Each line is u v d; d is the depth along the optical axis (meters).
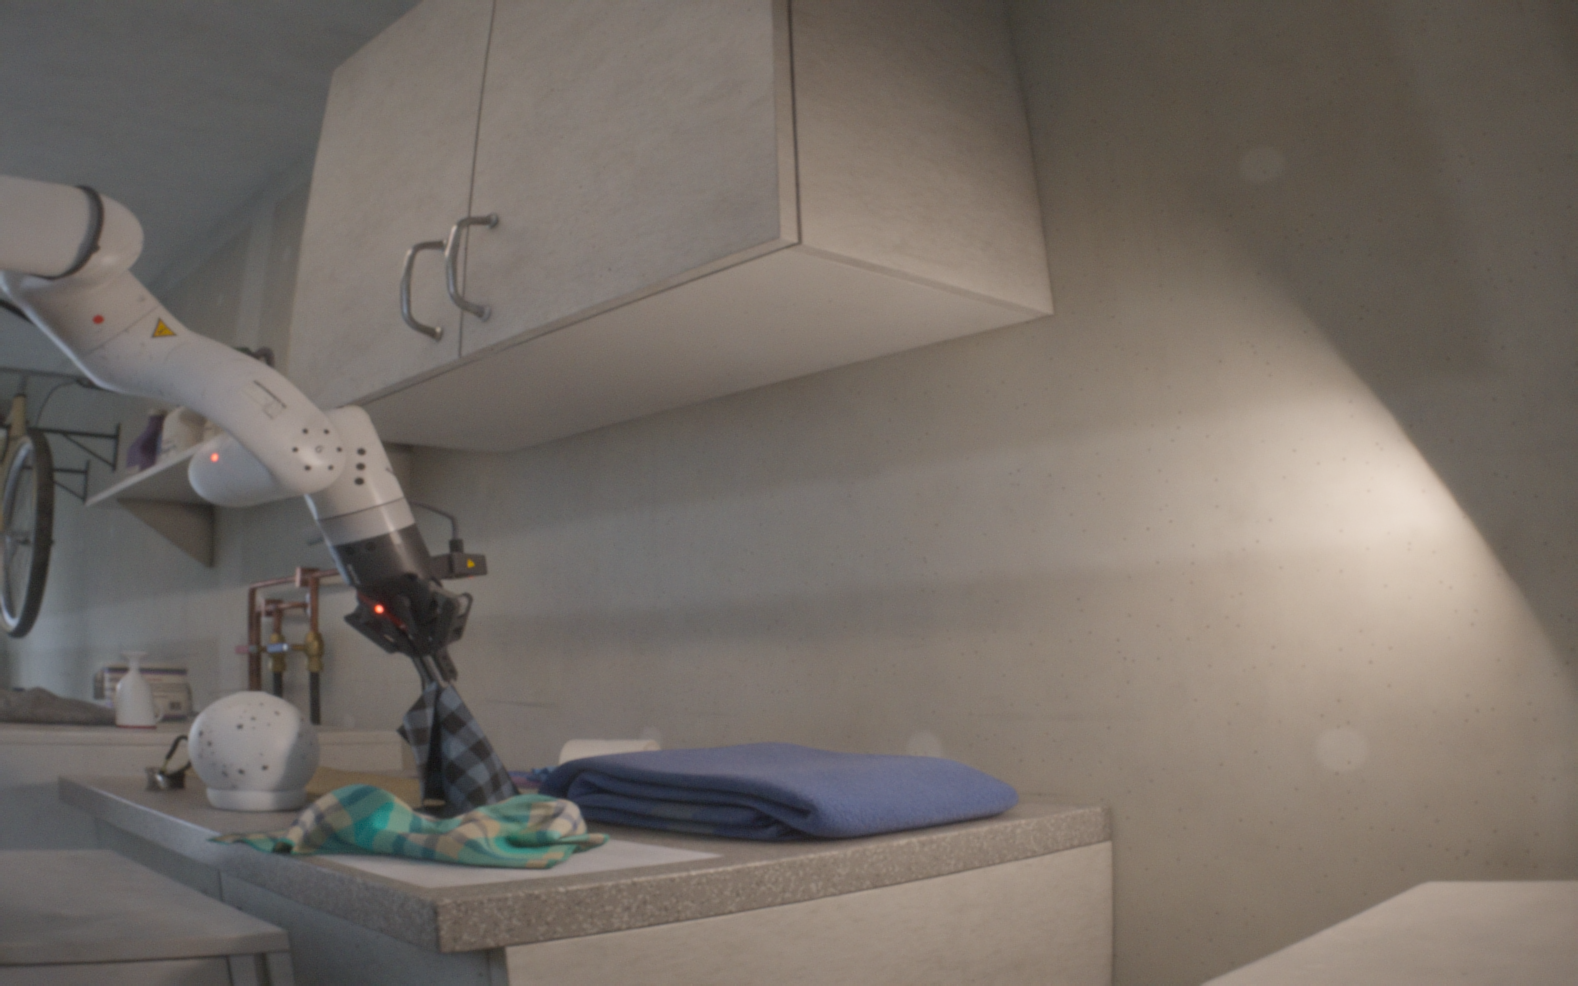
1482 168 0.863
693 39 1.039
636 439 1.565
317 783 1.274
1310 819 0.917
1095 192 1.125
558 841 0.812
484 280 1.229
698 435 1.482
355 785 0.838
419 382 1.342
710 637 1.429
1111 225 1.110
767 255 0.965
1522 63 0.832
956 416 1.216
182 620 2.754
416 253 1.275
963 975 0.890
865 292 1.068
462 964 0.684
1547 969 0.486
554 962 0.671
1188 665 1.014
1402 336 0.910
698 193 1.002
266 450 0.866
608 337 1.188
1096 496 1.096
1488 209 0.860
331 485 0.976
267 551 2.390
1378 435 0.919
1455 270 0.880
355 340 1.432
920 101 1.074
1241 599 0.988
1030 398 1.157
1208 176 1.042
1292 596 0.957
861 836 0.903
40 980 0.559
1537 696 0.806
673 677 1.467
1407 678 0.880
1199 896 0.973
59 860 0.862
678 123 1.035
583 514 1.627
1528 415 0.834
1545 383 0.825
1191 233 1.051
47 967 0.565
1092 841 1.019
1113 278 1.105
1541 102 0.824
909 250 1.021
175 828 0.952
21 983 0.551
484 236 1.243
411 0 1.948
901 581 1.242
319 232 1.574
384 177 1.451
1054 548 1.121
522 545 1.721
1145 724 1.035
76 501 3.697
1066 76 1.158
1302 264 0.974
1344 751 0.907
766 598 1.372
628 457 1.573
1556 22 0.807
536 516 1.704
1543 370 0.827
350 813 0.832
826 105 0.987
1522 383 0.838
